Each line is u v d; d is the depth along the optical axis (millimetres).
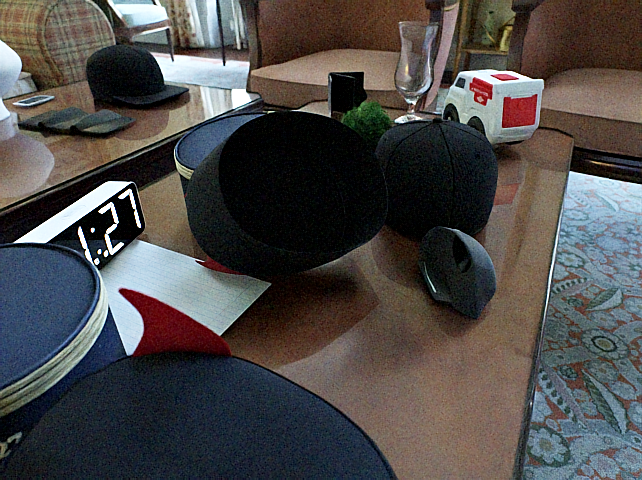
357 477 224
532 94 763
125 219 556
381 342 432
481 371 401
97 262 516
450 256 467
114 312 463
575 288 1194
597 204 1591
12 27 1449
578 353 1001
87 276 355
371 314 466
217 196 421
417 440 345
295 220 549
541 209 654
